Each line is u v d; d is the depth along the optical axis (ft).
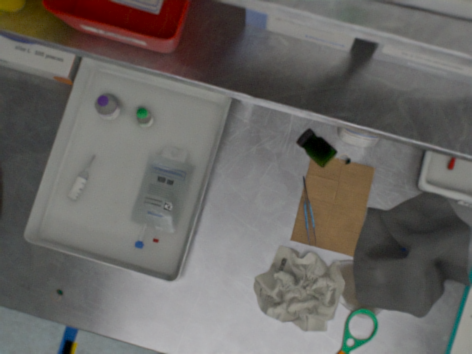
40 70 4.924
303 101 3.289
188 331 4.799
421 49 2.256
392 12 2.250
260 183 4.957
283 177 4.962
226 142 5.006
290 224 4.909
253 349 4.776
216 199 4.942
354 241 4.870
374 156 4.980
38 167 4.990
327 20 2.254
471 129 3.260
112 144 5.002
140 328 4.805
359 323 4.796
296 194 4.942
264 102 3.299
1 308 7.752
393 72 3.307
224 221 4.916
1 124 5.043
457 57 2.239
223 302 4.828
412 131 3.261
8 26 3.362
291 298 4.815
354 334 4.785
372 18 2.248
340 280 4.837
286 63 3.319
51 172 4.878
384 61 3.316
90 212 4.926
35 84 5.088
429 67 3.240
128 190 4.948
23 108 5.060
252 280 4.850
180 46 3.338
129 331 4.803
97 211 4.926
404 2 2.231
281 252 4.857
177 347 4.783
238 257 4.876
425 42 2.233
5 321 7.729
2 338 7.701
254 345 4.780
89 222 4.915
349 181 4.937
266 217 4.918
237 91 3.300
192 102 5.045
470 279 4.827
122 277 4.861
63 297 4.843
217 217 4.921
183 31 3.350
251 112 5.039
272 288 4.749
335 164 4.958
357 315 4.805
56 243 4.879
